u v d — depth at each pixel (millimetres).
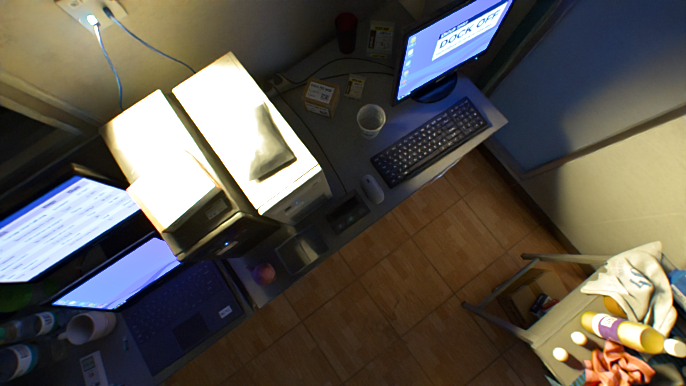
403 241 1752
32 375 962
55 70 688
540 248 1725
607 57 968
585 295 1041
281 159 681
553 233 1714
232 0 818
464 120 1069
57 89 725
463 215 1772
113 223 849
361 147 1083
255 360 1648
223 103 725
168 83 911
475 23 856
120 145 710
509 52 1164
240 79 736
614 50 939
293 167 689
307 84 1036
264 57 1076
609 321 857
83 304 848
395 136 1087
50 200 650
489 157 1787
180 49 842
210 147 830
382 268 1725
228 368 1643
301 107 1118
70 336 894
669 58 837
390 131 1092
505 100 1465
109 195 745
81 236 813
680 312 931
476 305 1675
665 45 828
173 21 765
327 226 1031
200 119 718
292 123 1107
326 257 1012
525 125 1455
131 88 847
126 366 961
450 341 1642
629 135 1027
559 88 1180
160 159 701
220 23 853
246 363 1646
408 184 1052
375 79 1133
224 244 756
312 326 1674
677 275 941
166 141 710
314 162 691
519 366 1610
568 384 920
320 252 1011
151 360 947
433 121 1068
